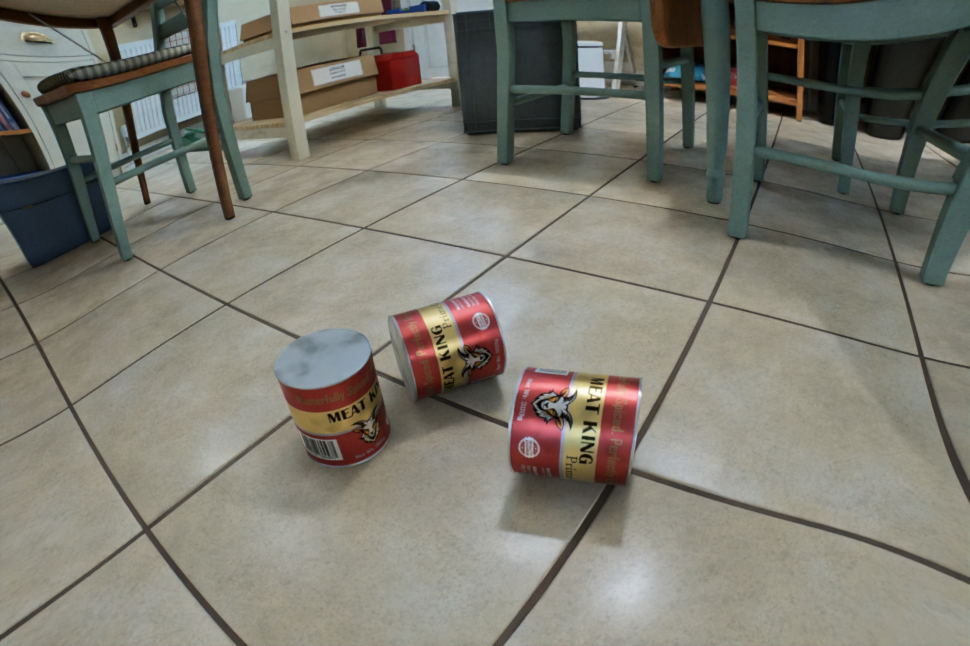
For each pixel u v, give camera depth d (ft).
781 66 7.046
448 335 1.696
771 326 2.007
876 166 4.237
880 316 1.952
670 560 1.164
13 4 3.423
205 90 3.361
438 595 1.154
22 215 3.605
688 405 1.670
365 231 3.312
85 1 3.379
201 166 6.363
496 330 1.738
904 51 4.898
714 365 1.837
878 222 2.926
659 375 1.827
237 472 1.551
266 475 1.541
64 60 5.999
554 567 1.208
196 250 3.412
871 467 1.256
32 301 3.038
